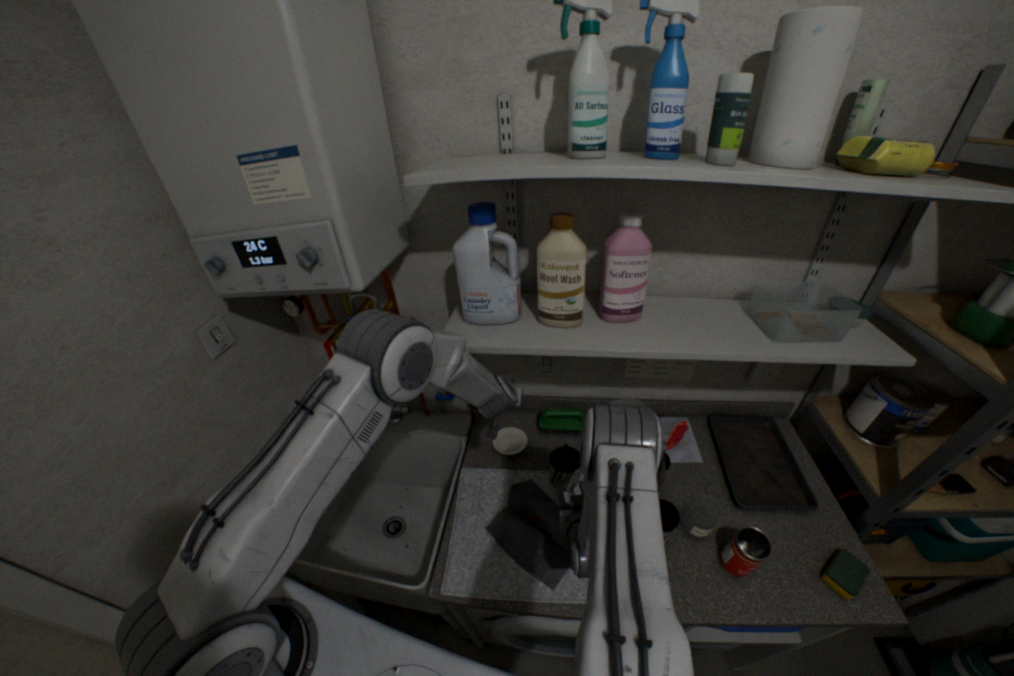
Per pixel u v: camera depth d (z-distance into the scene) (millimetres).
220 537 235
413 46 587
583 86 477
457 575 723
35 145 405
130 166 545
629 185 702
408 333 342
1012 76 442
